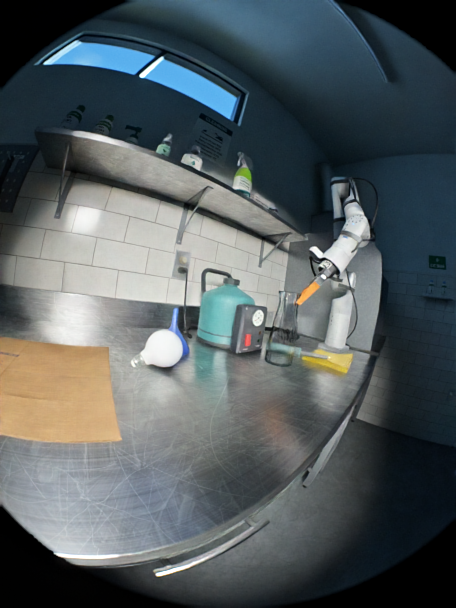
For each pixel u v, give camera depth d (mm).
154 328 634
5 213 218
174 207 642
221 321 536
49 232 359
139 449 129
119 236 527
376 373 1269
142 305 596
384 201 1294
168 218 634
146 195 562
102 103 323
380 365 1256
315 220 1295
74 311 439
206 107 627
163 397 240
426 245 990
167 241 646
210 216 752
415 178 971
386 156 1169
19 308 299
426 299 988
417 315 1049
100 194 452
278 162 1026
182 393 264
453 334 744
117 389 223
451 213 730
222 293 551
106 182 455
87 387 192
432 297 929
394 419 1002
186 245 700
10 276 275
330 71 508
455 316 747
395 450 723
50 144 198
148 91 421
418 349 997
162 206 610
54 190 335
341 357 537
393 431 961
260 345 566
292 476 128
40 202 311
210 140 686
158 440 151
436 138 516
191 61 479
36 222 318
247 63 608
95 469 80
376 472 586
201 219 727
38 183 283
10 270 273
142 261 595
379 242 1371
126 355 352
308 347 689
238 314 505
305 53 408
